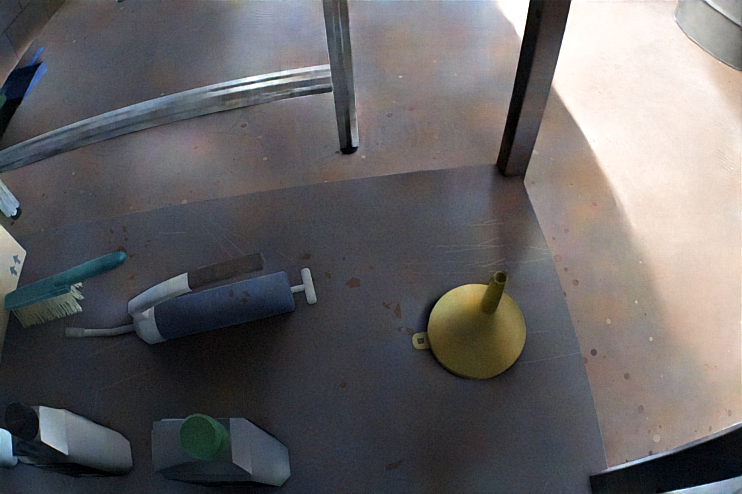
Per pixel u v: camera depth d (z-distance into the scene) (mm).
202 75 1212
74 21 1631
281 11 1391
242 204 713
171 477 357
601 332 754
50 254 678
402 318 601
